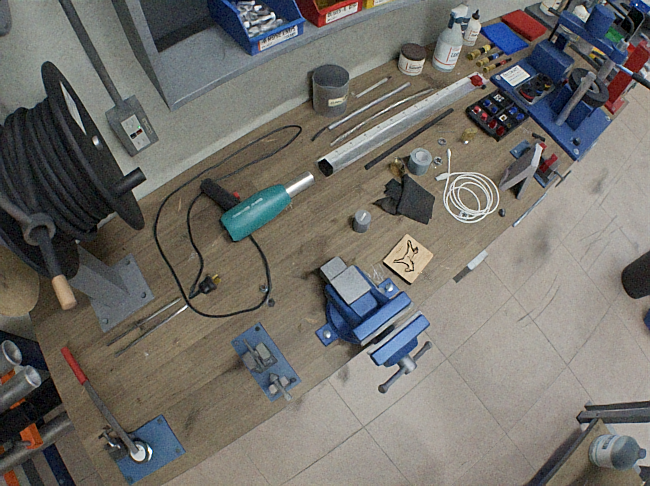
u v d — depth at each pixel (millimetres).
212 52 589
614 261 1853
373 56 1108
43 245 309
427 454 1480
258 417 743
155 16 568
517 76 1138
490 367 1635
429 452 1484
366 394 1594
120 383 757
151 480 672
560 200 2007
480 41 1236
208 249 892
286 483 1428
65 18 465
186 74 567
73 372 710
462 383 1608
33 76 500
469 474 1434
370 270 877
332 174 976
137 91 694
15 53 444
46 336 788
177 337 806
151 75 524
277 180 969
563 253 1871
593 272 1826
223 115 926
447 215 937
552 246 1887
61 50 505
